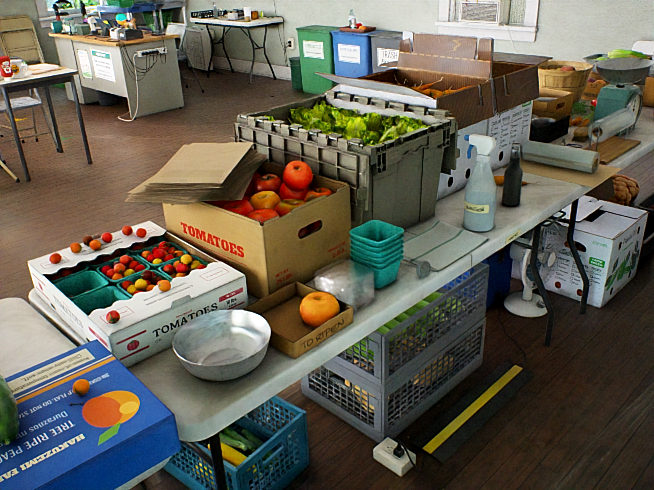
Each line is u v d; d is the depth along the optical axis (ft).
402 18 20.257
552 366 7.816
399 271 5.215
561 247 9.080
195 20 25.268
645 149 8.029
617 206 9.507
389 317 4.773
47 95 16.454
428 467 6.402
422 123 6.024
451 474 6.306
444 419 6.998
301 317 4.603
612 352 8.026
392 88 6.081
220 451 4.650
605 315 8.807
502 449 6.585
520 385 7.491
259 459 5.759
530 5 17.033
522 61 7.597
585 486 6.102
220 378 3.841
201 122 19.558
